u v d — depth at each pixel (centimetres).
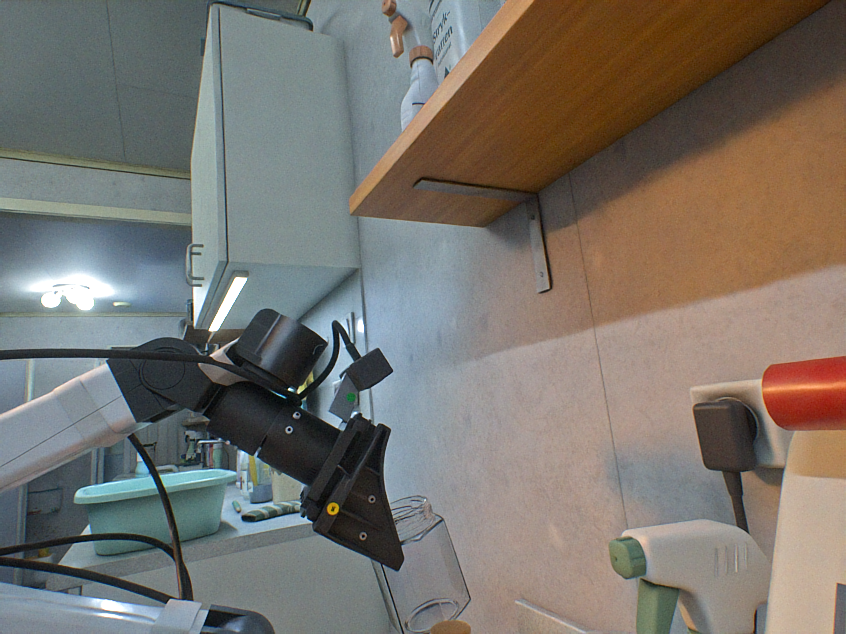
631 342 55.9
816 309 40.6
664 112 52.5
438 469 93.9
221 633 40.9
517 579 73.5
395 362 110.6
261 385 44.2
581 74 45.1
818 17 40.7
